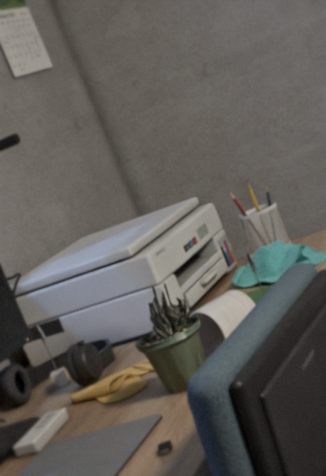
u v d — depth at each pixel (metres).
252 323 1.144
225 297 1.568
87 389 1.615
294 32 2.548
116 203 2.705
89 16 2.708
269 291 1.254
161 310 1.478
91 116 2.733
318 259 1.924
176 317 1.457
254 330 1.126
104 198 2.650
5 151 2.278
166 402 1.439
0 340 1.663
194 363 1.448
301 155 2.627
